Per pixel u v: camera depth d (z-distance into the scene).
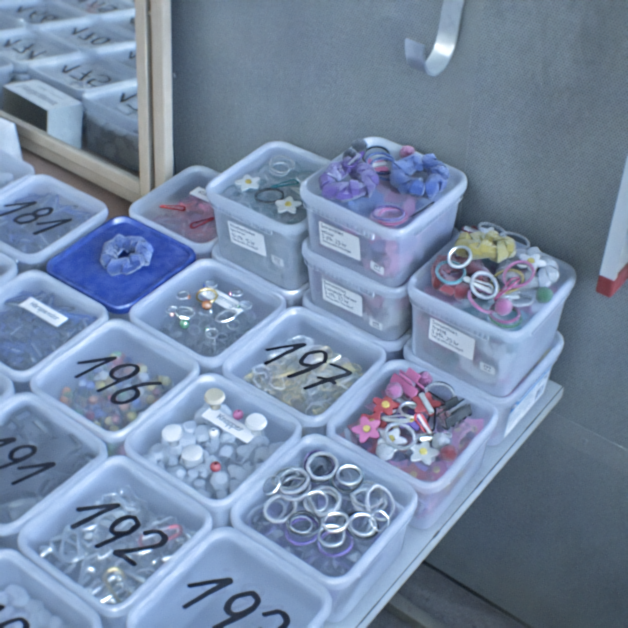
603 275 1.498
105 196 2.141
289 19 1.711
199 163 2.071
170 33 1.834
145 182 2.030
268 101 1.849
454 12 1.487
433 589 2.314
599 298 1.623
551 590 2.111
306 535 1.372
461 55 1.535
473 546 2.198
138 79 1.910
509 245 1.539
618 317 1.620
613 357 1.671
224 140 1.984
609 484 1.836
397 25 1.580
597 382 1.722
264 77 1.822
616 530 1.891
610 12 1.354
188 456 1.474
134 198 2.090
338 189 1.554
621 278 1.513
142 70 1.893
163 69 1.859
